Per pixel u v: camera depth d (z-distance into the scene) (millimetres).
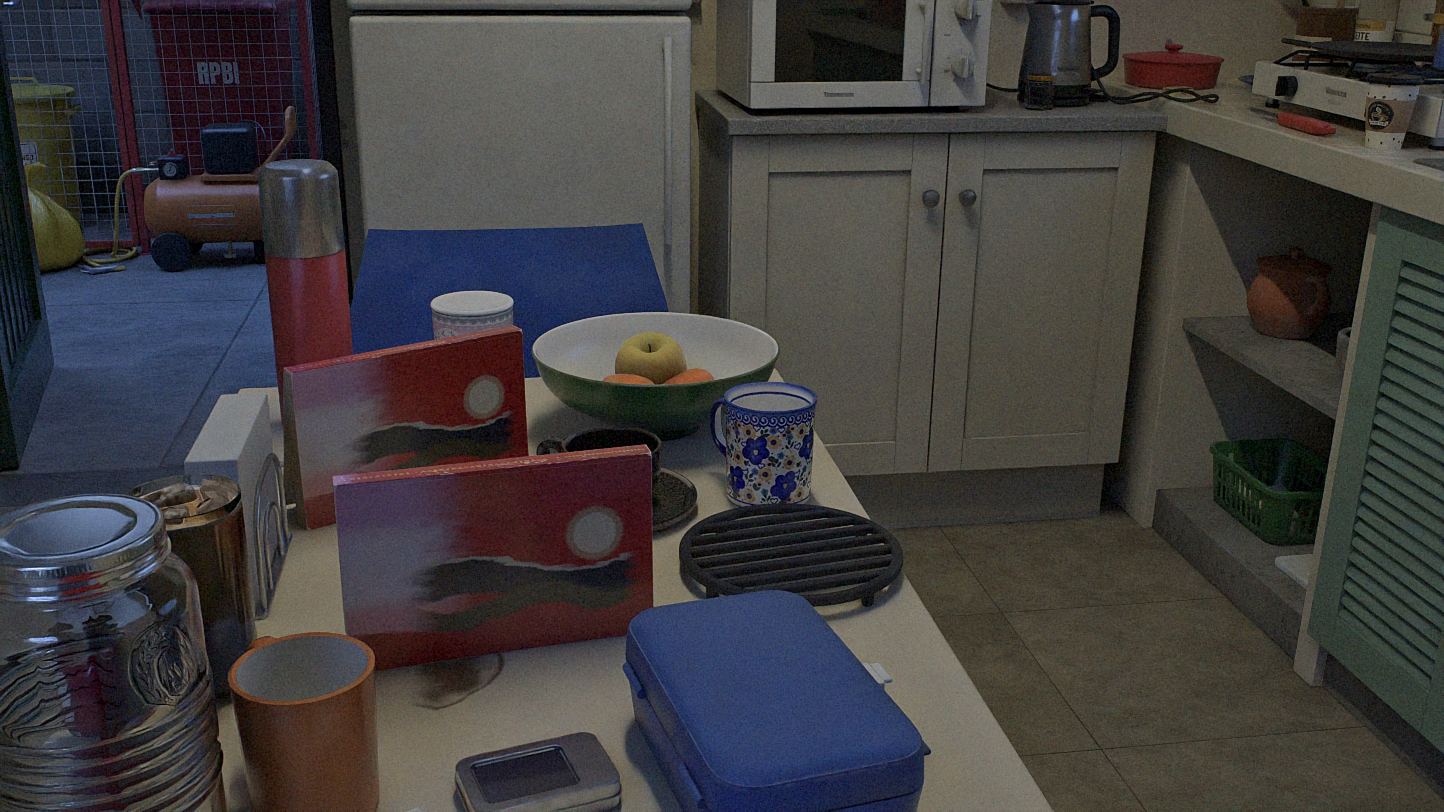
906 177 2667
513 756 841
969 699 941
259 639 831
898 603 1070
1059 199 2731
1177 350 2866
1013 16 3014
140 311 4491
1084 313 2822
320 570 1110
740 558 1104
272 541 1119
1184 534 2855
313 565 1119
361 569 939
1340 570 2254
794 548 1119
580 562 987
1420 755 2130
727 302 2707
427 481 933
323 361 1164
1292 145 2304
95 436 3433
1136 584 2746
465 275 1921
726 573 1080
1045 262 2771
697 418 1328
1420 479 2052
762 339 1450
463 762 832
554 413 1462
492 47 2244
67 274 4924
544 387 1541
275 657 814
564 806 805
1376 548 2173
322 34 2800
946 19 2590
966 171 2673
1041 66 2754
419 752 873
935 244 2713
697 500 1252
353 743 778
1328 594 2290
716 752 748
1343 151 2167
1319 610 2318
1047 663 2452
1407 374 2079
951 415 2843
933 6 2577
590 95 2295
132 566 653
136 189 5134
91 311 4484
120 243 5189
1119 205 2747
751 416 1201
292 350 1361
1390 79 2140
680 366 1421
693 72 2945
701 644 855
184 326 4337
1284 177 2774
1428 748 2111
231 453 1000
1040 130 2649
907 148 2640
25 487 3128
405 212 2311
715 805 738
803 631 873
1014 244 2748
